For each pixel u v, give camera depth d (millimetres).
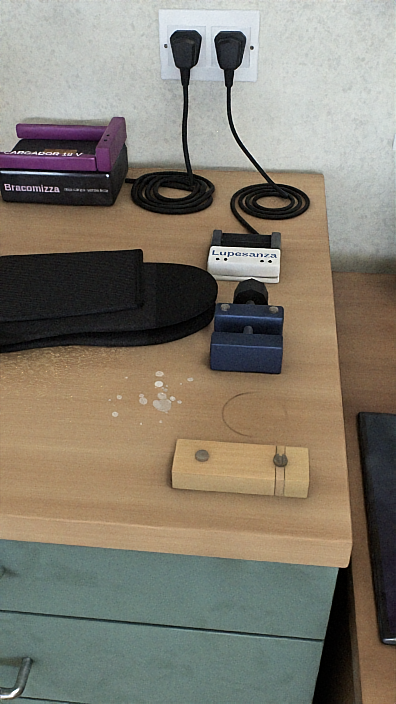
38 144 867
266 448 499
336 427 540
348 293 879
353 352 787
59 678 662
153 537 475
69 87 879
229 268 693
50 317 616
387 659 508
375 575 555
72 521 475
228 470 483
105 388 578
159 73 857
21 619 601
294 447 499
